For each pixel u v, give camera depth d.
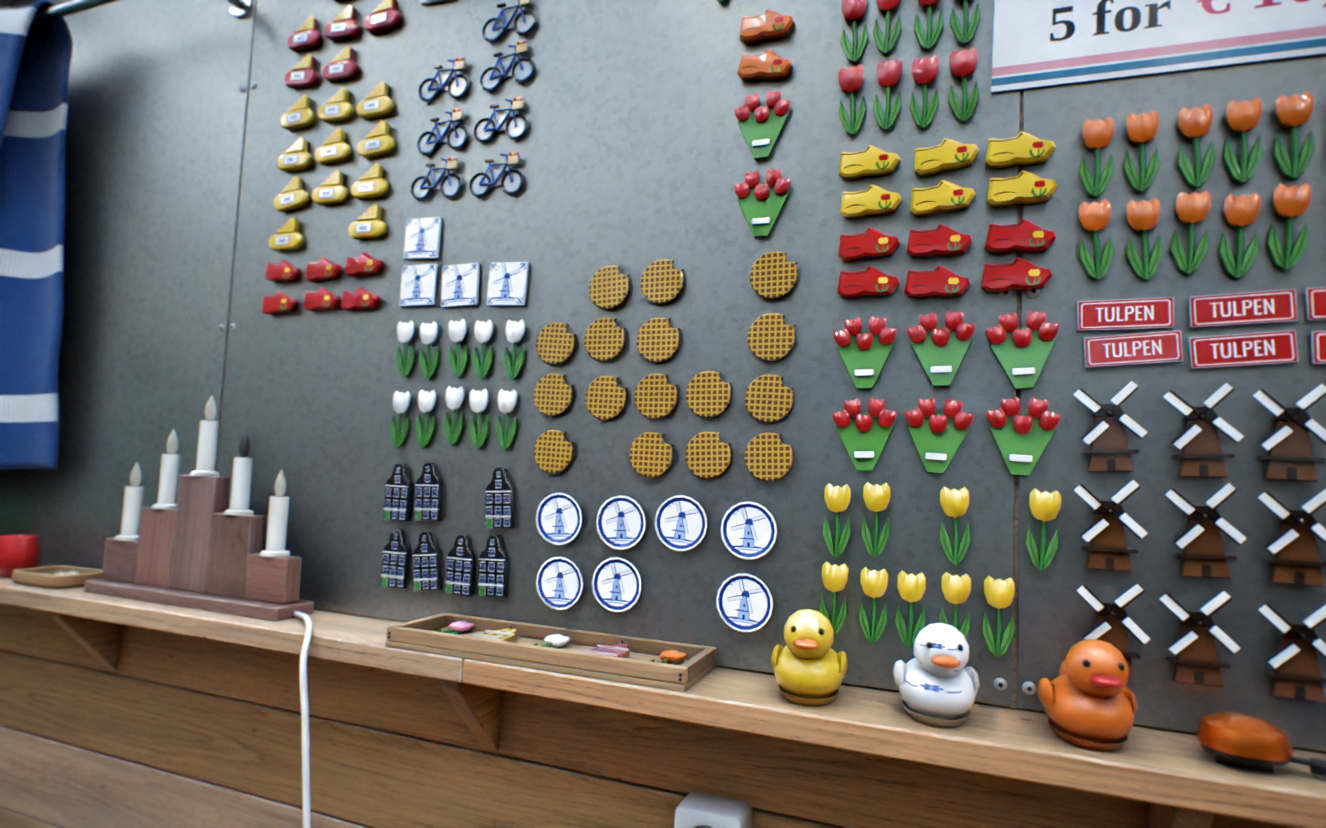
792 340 0.739
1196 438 0.609
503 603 0.845
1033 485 0.658
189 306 1.075
